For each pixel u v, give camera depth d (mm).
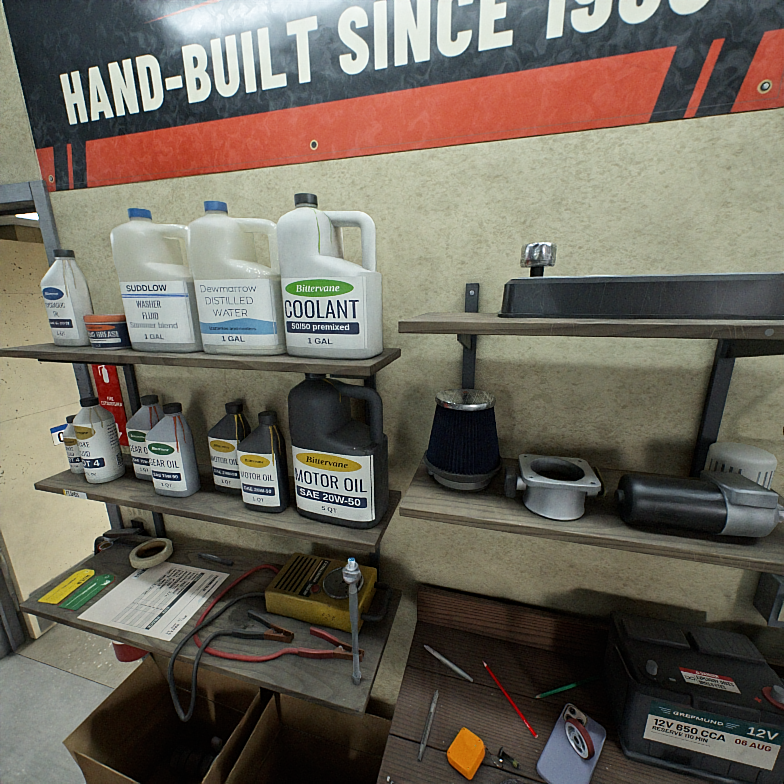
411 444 934
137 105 905
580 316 563
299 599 887
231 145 866
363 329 670
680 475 781
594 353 767
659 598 859
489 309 802
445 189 767
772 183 628
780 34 581
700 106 627
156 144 917
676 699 646
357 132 784
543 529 578
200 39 825
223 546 1211
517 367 817
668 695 649
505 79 691
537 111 690
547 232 736
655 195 675
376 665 794
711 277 515
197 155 895
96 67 909
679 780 680
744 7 584
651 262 702
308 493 788
